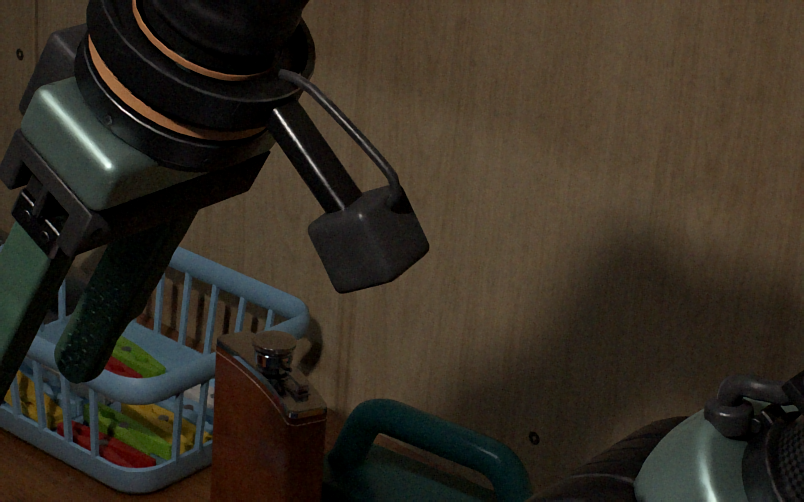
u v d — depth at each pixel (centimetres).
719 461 51.1
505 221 115.1
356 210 58.7
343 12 119.7
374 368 125.7
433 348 121.7
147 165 60.5
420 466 115.0
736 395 51.6
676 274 107.7
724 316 106.2
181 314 130.4
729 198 104.1
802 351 103.4
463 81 114.6
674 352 109.1
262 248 130.1
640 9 104.9
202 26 58.2
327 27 121.0
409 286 121.8
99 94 60.1
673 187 106.4
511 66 111.9
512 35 111.3
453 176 117.0
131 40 58.4
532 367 116.6
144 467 119.0
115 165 59.6
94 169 59.8
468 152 115.7
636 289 109.8
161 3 58.6
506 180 114.3
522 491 107.8
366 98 120.2
